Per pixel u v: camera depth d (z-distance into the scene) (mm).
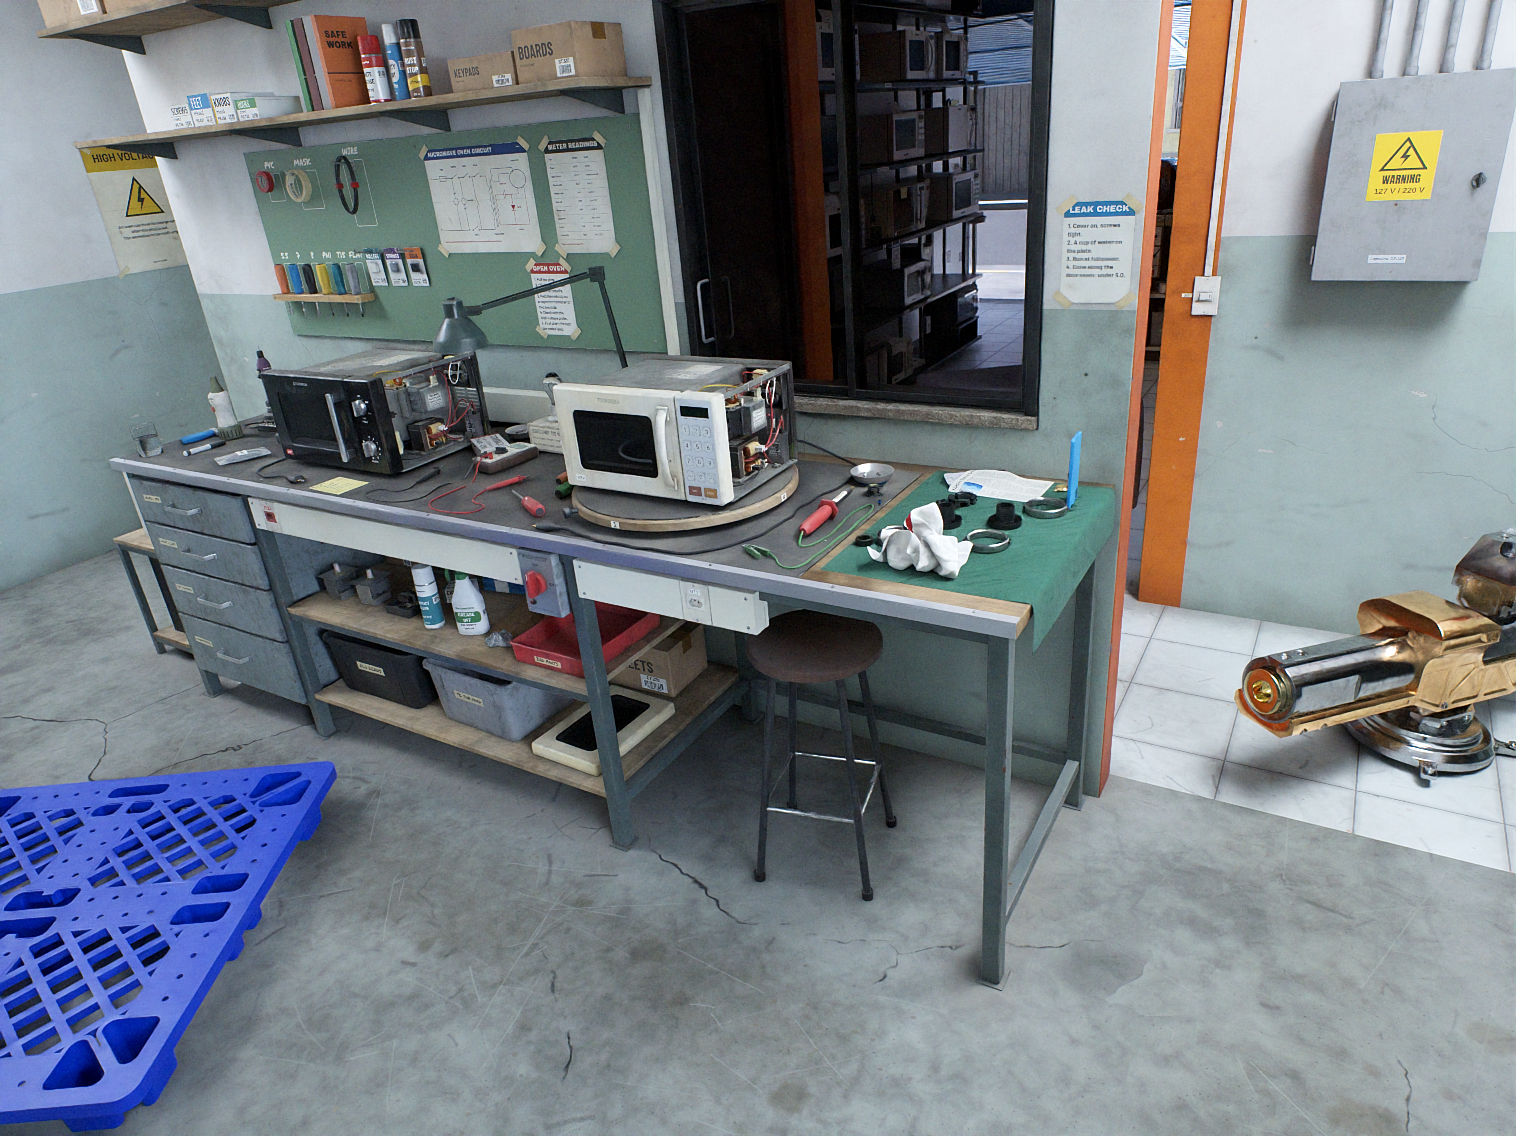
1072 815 2576
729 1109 1881
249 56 3163
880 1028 2021
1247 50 2807
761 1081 1931
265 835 2559
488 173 2829
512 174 2786
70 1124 1936
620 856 2569
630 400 2162
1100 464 2266
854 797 2270
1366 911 2202
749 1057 1983
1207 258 3060
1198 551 3449
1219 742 2813
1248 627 3396
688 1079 1948
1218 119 2909
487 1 2619
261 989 2249
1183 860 2393
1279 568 3331
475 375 2920
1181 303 3160
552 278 2862
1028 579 1847
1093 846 2463
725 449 2117
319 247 3334
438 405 2842
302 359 3657
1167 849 2433
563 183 2707
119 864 2497
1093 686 2505
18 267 4485
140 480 3130
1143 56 1903
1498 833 2393
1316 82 2756
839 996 2103
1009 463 2380
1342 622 3296
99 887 2422
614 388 2198
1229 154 2930
